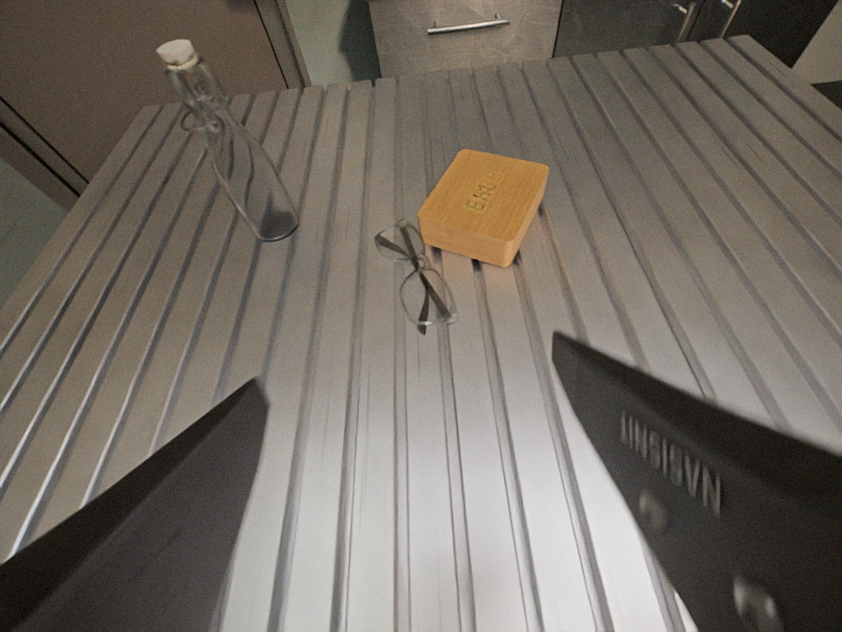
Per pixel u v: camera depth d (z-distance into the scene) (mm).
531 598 236
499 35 794
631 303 333
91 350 358
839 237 352
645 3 762
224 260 425
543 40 807
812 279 330
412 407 299
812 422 266
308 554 249
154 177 508
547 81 553
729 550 52
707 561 57
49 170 1575
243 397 87
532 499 255
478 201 368
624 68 554
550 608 223
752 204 385
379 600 233
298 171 486
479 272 383
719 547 54
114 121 1446
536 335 333
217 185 492
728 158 426
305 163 495
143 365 347
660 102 505
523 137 483
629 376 71
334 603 236
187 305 378
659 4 764
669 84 520
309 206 446
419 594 232
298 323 354
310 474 277
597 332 320
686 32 811
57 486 289
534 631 227
